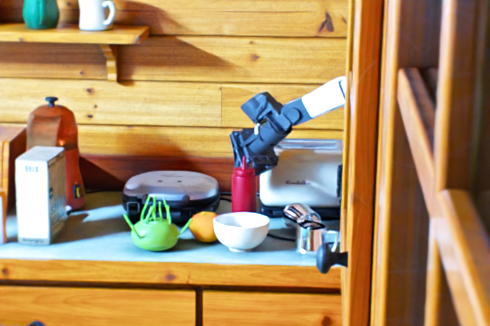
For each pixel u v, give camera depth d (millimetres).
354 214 1118
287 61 3284
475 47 323
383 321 552
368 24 1072
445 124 329
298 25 3258
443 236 313
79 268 2793
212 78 3307
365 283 1135
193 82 3318
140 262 2789
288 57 3281
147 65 3308
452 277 290
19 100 3353
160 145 3365
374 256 1108
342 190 1551
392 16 522
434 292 342
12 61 3325
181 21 3272
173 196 3022
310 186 3092
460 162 331
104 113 3349
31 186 2864
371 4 1067
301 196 3101
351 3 1487
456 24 321
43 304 2836
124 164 3364
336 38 3267
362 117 1094
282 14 3252
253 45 3278
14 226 3047
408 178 534
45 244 2899
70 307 2835
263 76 3298
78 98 3342
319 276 2767
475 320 246
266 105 2912
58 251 2860
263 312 2812
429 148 378
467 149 330
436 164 337
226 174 3356
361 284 1135
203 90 3318
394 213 538
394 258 544
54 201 2911
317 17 3249
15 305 2840
